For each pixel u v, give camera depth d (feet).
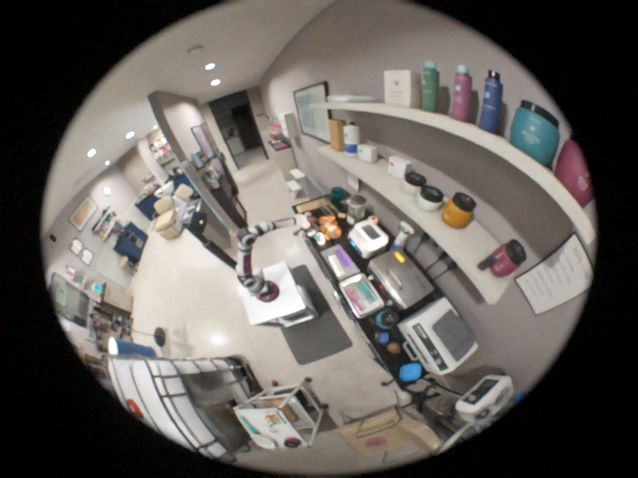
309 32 1.123
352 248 3.193
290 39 1.625
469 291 1.668
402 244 2.681
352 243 3.154
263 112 10.525
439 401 1.637
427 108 0.893
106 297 3.029
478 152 0.948
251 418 1.084
